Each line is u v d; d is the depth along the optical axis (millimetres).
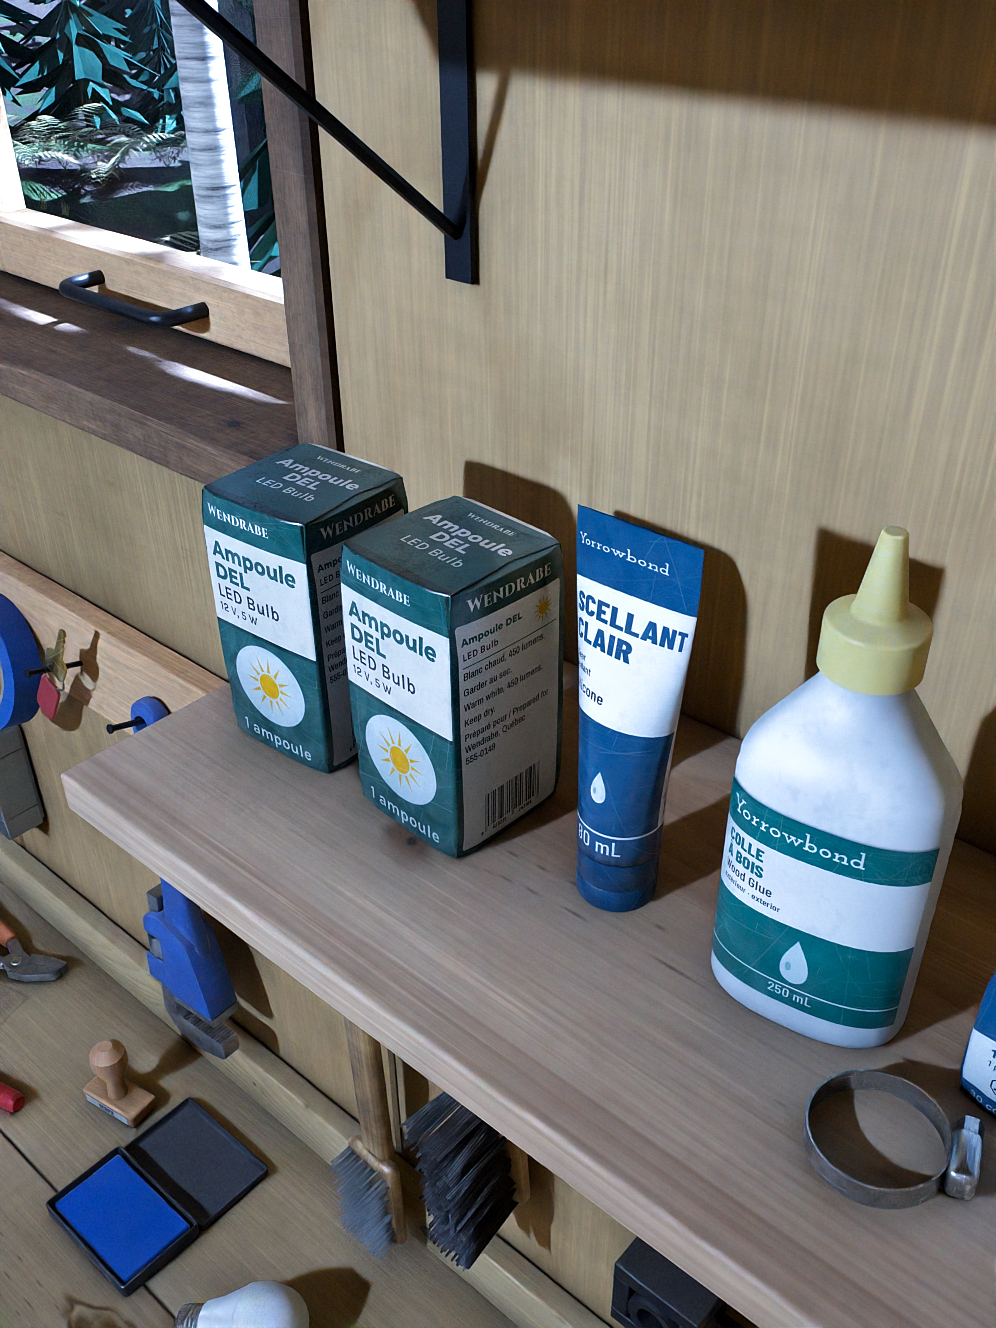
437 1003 409
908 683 326
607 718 404
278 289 761
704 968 421
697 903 447
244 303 770
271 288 763
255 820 488
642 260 462
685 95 421
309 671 482
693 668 534
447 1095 758
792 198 411
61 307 891
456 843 460
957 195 375
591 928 437
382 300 565
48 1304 929
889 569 316
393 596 421
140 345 819
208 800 498
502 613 422
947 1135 356
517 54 459
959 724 457
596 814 422
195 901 474
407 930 437
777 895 370
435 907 446
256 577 475
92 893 1197
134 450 734
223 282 778
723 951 401
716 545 497
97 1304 929
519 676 444
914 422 417
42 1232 979
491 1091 381
